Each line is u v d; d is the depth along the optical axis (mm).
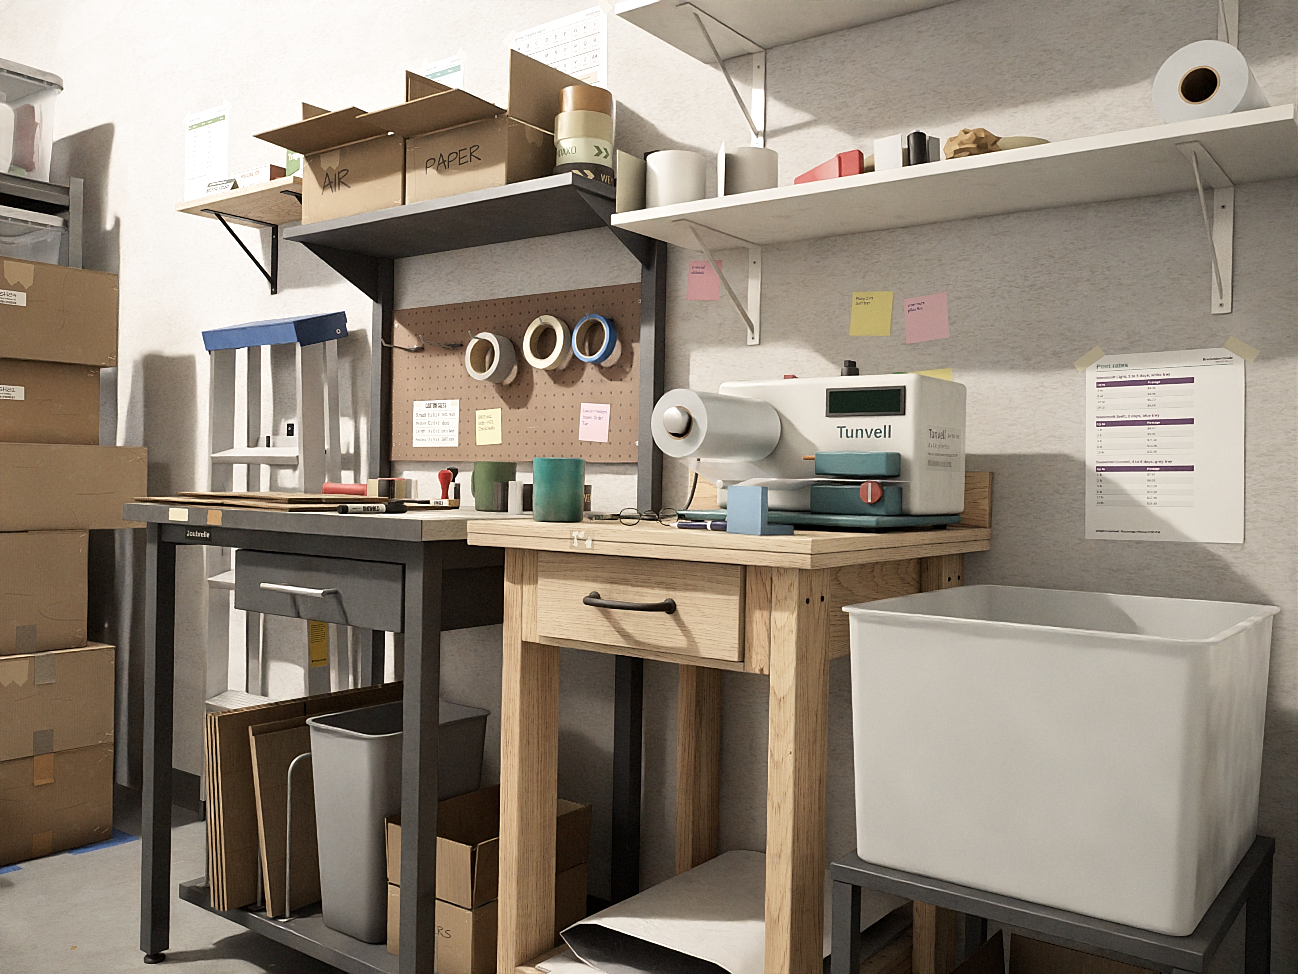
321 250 2506
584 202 2070
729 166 1878
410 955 1724
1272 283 1562
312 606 1895
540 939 1701
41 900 2496
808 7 1869
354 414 2765
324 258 2513
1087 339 1712
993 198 1689
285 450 2724
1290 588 1546
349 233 2377
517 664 1657
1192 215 1624
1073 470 1723
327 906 2049
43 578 2811
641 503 2161
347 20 2790
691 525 1511
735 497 1415
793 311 2021
